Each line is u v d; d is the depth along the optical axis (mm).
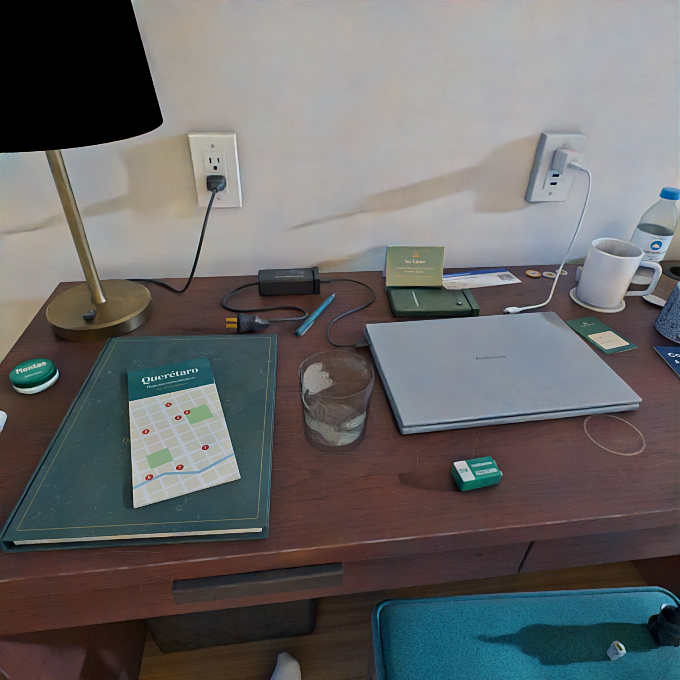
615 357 689
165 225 827
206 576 438
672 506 482
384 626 651
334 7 676
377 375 640
